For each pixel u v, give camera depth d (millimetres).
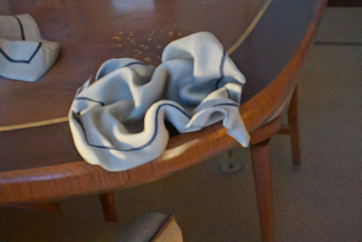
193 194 1604
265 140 1146
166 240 506
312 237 1361
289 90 489
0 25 636
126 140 369
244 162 1725
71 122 378
